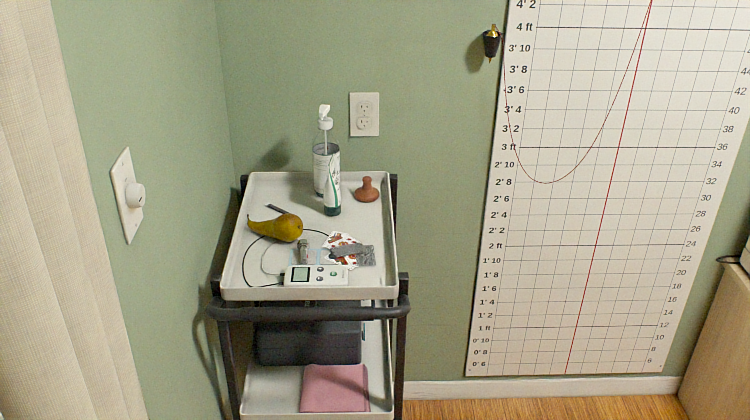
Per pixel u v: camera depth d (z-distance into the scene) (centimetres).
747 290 172.7
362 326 169.9
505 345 199.5
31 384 57.5
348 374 154.0
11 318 53.5
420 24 146.4
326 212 148.8
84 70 73.9
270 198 155.1
